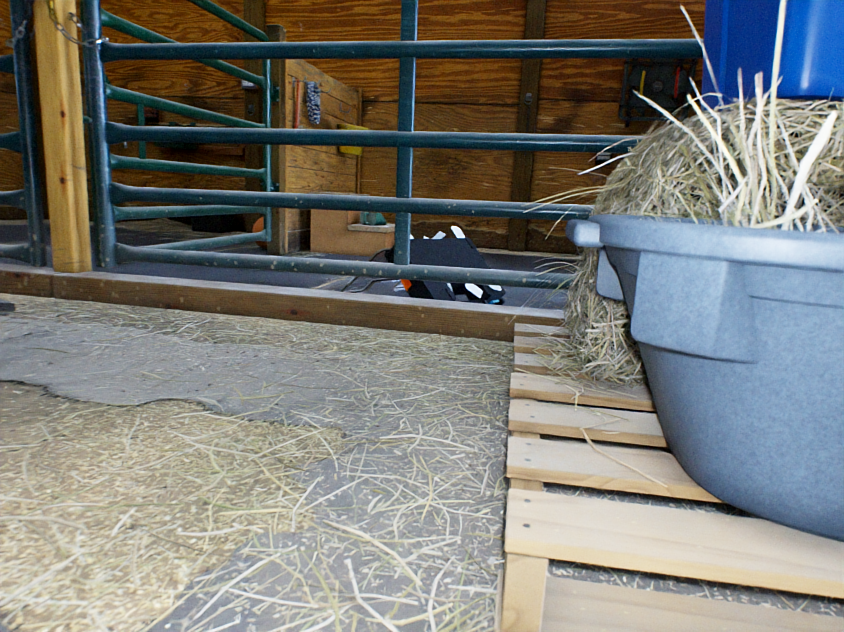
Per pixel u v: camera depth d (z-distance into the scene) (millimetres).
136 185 5779
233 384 1311
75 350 1500
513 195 4991
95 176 2256
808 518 575
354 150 4726
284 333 1796
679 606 628
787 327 516
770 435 562
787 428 551
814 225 881
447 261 2259
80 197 2138
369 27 5066
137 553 700
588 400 986
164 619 594
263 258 2012
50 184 2091
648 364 724
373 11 5034
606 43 1676
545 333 1418
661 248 541
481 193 5158
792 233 480
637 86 4567
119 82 5604
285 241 3908
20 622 581
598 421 868
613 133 4857
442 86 5045
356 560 708
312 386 1325
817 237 471
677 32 4624
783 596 683
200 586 645
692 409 620
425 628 602
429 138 1821
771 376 540
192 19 5350
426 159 5192
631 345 970
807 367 521
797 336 515
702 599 642
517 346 1295
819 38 809
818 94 830
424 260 2179
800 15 815
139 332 1694
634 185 1030
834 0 794
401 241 1916
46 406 1132
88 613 597
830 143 809
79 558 685
